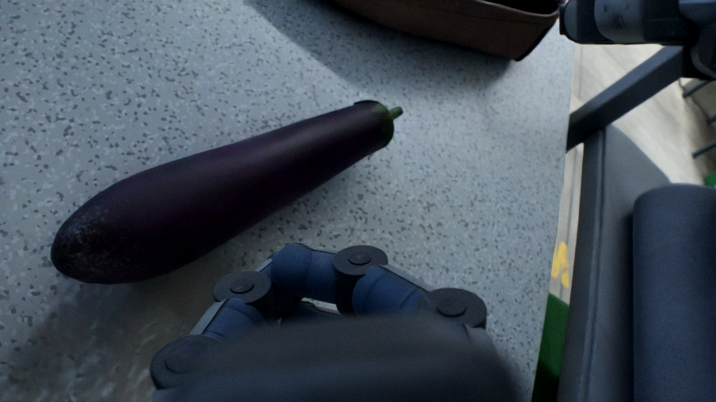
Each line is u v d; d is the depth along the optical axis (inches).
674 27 4.53
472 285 13.52
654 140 109.67
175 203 8.53
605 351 16.35
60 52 10.53
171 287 9.58
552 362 25.73
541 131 18.70
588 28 5.90
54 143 9.64
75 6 11.21
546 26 18.06
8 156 9.05
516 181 16.52
